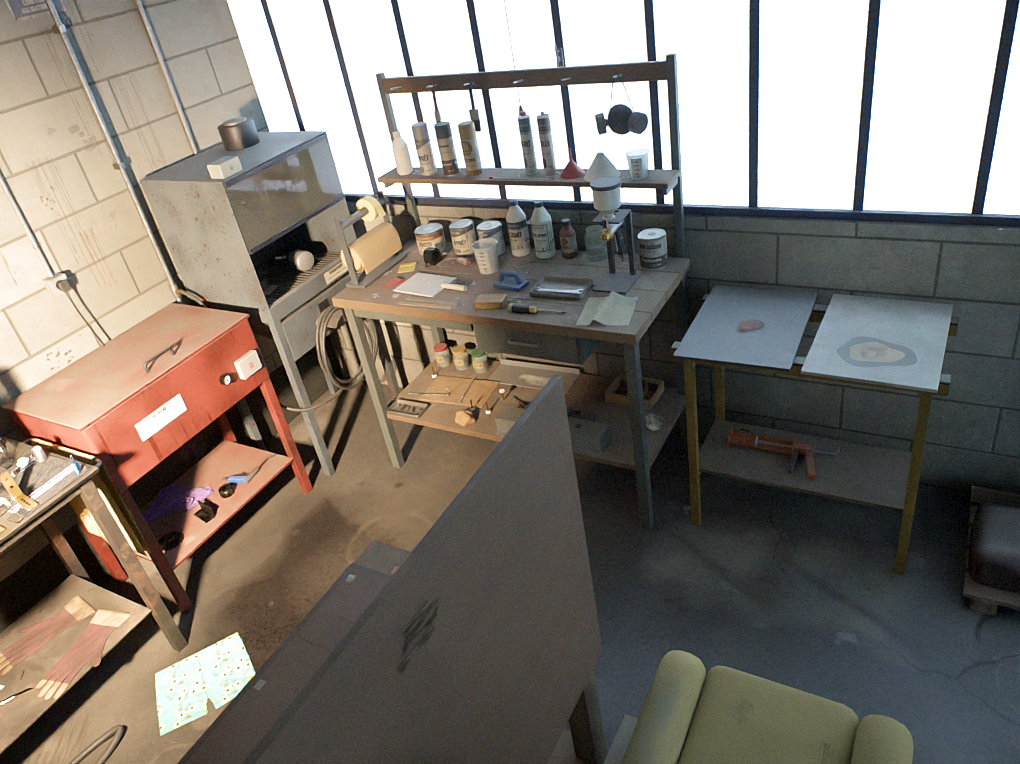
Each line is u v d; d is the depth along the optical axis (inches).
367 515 129.88
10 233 106.59
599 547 115.05
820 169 99.42
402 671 41.20
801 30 91.89
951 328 94.57
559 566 57.97
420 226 129.80
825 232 101.75
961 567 101.45
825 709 60.16
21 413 104.78
